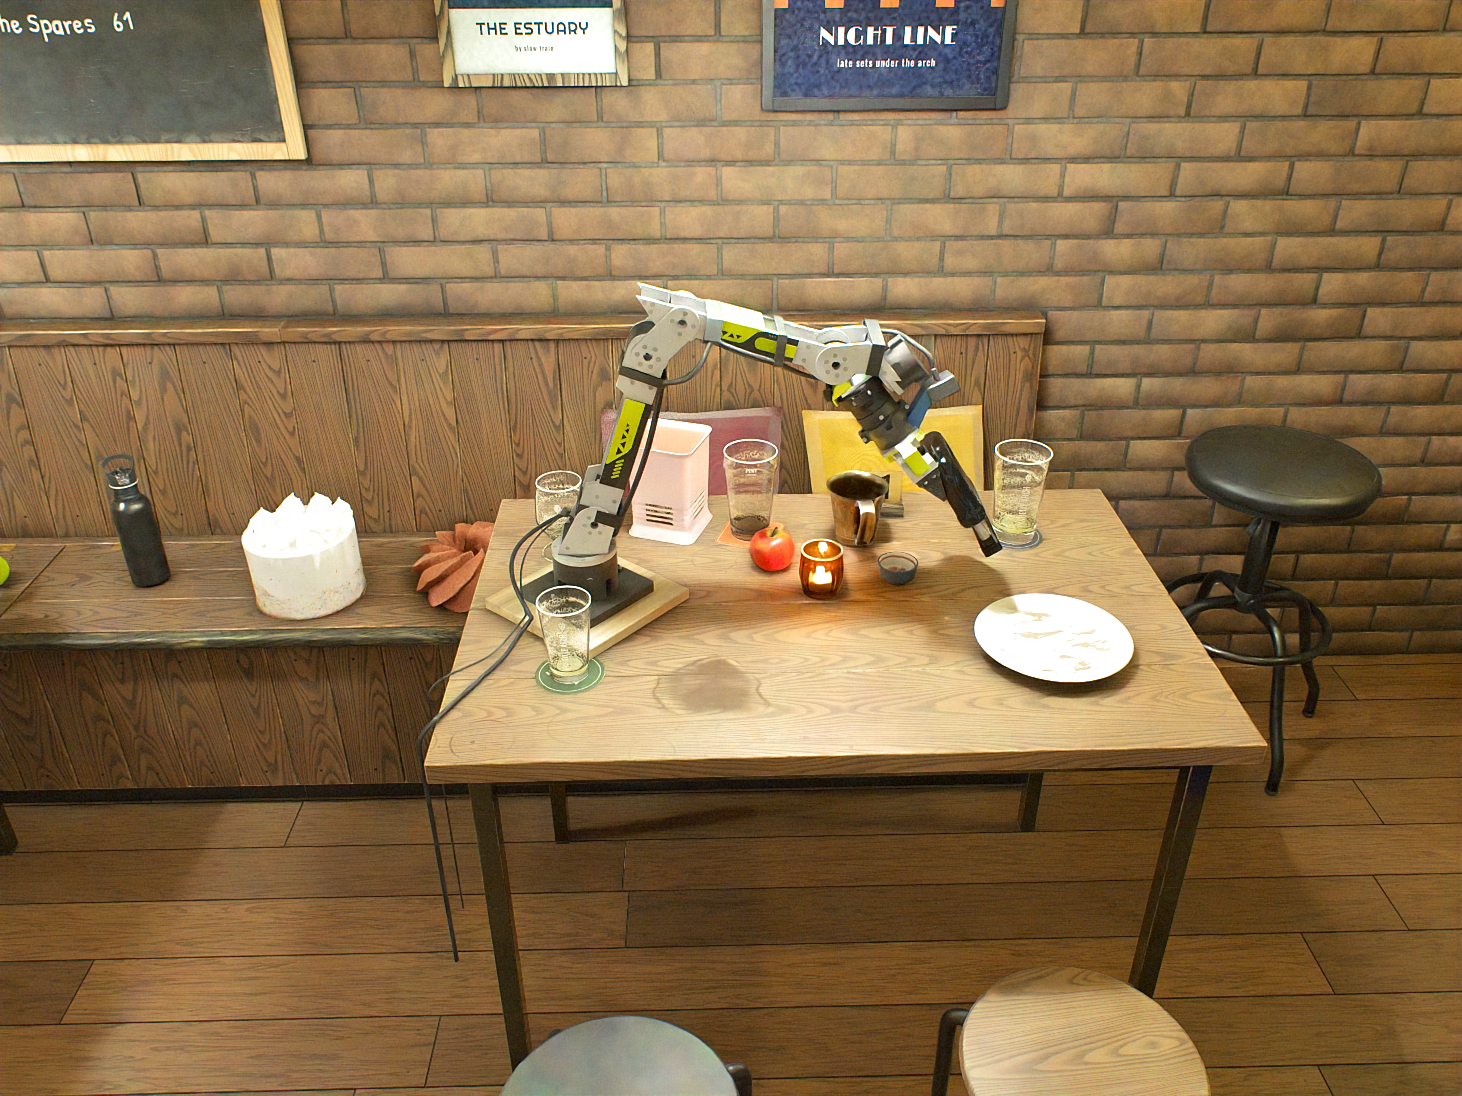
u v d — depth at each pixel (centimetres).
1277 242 238.8
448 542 232.7
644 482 187.8
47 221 230.5
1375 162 231.3
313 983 207.4
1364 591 282.0
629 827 240.7
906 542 191.1
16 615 227.8
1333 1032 198.0
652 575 178.9
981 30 216.5
